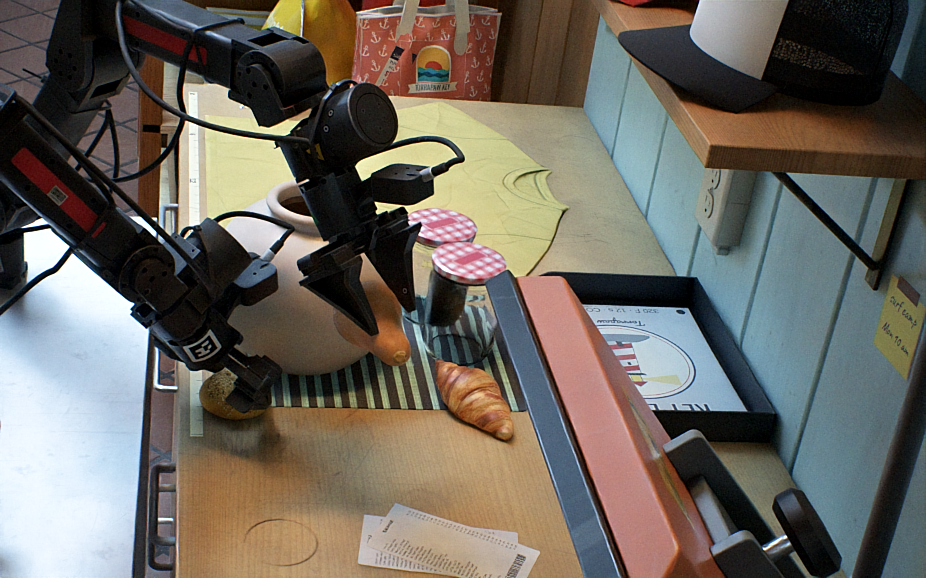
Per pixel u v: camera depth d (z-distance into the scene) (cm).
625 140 227.1
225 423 158.5
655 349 182.7
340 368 167.9
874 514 117.7
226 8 350.7
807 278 162.0
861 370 148.9
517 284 109.4
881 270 143.9
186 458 152.4
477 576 142.2
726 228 179.5
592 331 103.6
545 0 277.7
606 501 87.0
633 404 101.5
